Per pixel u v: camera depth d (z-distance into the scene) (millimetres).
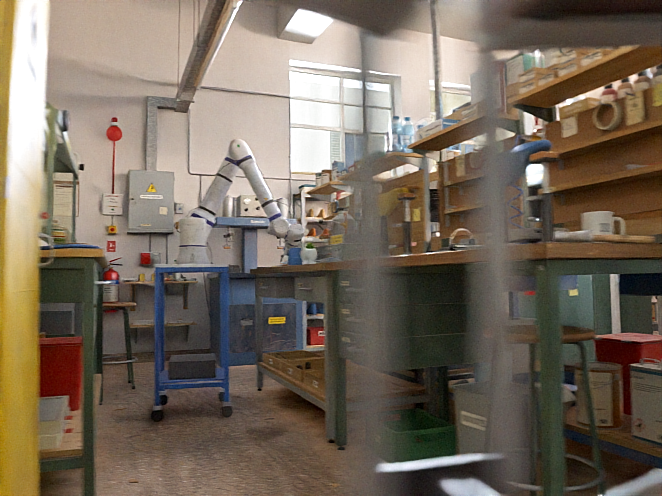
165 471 2203
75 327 3491
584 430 2013
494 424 226
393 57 6493
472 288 2253
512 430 224
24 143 1421
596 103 2040
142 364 5079
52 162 2142
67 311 4943
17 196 1334
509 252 230
